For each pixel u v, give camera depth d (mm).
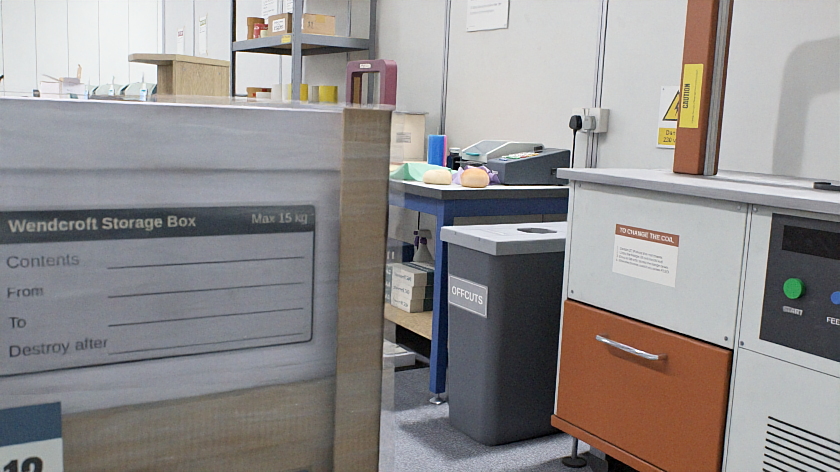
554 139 3170
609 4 2891
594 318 2092
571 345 2171
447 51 3777
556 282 2356
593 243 2101
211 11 6749
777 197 1610
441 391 2677
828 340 1562
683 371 1852
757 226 1686
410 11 4049
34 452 636
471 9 3593
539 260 2308
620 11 2848
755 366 1704
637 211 1968
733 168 2478
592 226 2102
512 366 2330
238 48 4817
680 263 1862
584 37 3006
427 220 3992
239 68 6221
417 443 2351
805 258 1596
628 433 2006
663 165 2711
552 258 2331
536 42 3239
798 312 1613
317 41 4159
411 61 4061
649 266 1941
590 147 2996
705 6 2067
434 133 3906
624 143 2857
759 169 2401
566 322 2184
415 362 3106
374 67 3671
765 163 2383
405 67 4113
